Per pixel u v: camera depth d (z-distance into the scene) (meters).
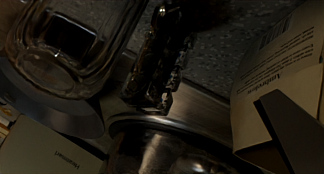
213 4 0.160
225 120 0.236
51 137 0.545
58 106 0.406
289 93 0.114
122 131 0.345
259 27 0.157
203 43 0.188
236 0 0.151
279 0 0.139
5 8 0.280
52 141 0.542
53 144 0.540
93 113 0.353
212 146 0.270
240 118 0.142
